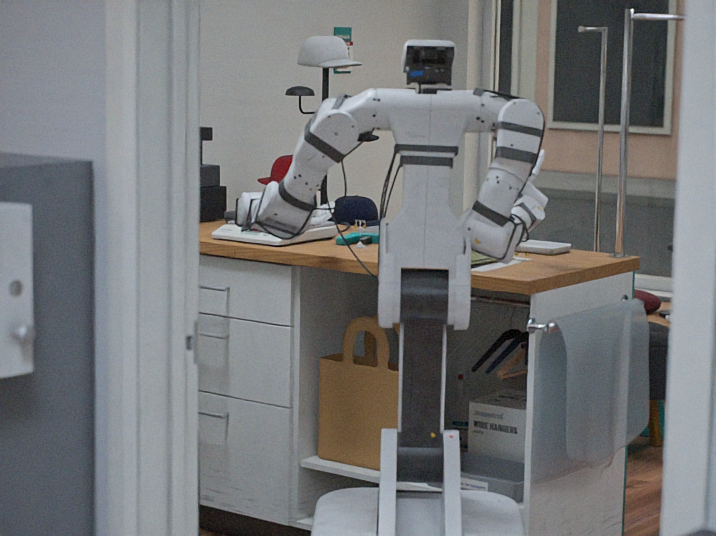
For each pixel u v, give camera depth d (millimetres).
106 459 3070
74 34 3002
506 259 4050
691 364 2333
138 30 2908
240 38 6390
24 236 2777
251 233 4956
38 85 3071
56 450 2980
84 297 2997
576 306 4540
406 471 4142
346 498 4239
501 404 4787
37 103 3078
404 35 7258
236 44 6375
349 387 4836
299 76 6703
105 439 3066
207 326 5031
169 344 3046
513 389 5064
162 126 2973
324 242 5000
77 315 2988
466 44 7398
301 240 4952
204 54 6236
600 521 4785
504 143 3972
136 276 2967
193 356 3102
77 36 2998
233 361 4984
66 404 2988
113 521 3054
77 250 2972
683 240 2323
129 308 2976
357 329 4797
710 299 2306
